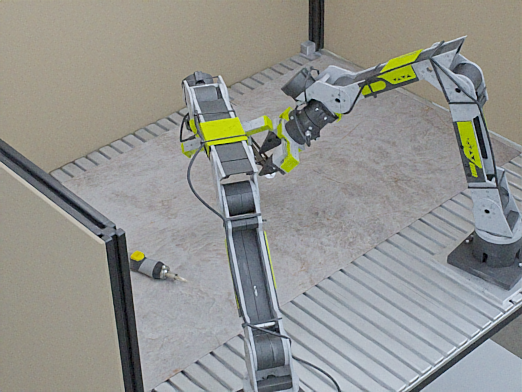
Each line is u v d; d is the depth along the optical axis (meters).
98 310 1.393
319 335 2.098
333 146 2.603
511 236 2.162
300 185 2.482
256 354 1.832
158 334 2.108
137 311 2.161
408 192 2.452
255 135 2.647
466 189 2.458
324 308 2.171
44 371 1.639
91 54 2.481
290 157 2.200
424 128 2.655
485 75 2.582
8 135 2.419
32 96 2.419
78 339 1.484
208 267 2.262
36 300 1.542
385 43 2.791
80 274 1.388
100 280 1.350
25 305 1.583
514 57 2.494
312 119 2.225
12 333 1.676
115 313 1.375
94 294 1.381
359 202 2.427
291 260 2.274
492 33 2.513
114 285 1.351
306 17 2.922
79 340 1.483
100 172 2.539
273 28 2.853
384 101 2.756
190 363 2.045
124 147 2.620
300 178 2.503
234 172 1.853
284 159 2.220
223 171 1.855
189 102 2.063
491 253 2.189
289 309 2.158
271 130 2.201
